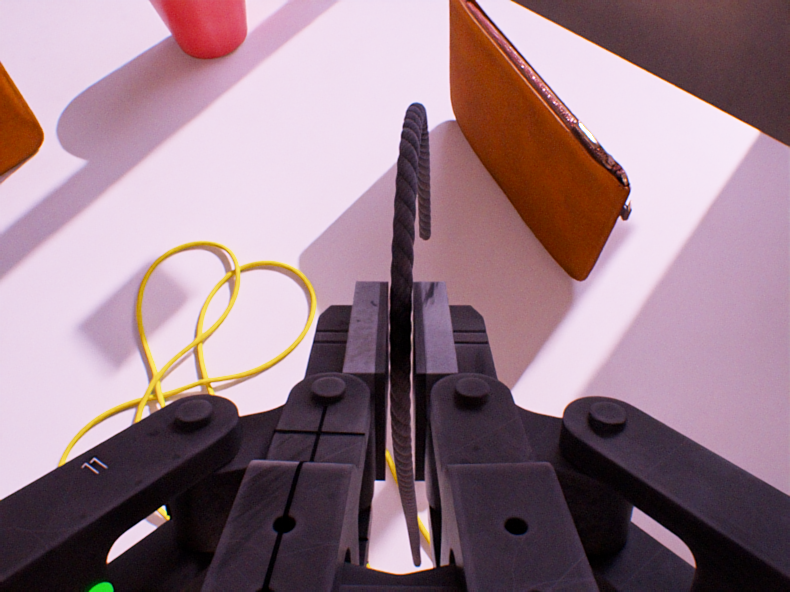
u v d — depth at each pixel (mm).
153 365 526
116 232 598
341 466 76
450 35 563
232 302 551
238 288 556
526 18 708
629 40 1184
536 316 534
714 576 75
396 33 708
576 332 525
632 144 615
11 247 596
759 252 551
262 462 77
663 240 562
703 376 501
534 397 500
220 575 62
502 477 74
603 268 552
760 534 72
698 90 1150
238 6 667
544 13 1284
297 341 530
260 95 673
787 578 67
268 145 639
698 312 527
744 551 71
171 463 83
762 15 980
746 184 586
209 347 536
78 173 635
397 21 717
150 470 82
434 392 97
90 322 553
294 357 527
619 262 554
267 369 524
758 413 484
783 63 1006
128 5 757
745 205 575
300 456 85
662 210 577
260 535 66
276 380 519
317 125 648
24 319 558
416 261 565
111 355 537
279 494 72
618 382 502
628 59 1214
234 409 94
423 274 559
